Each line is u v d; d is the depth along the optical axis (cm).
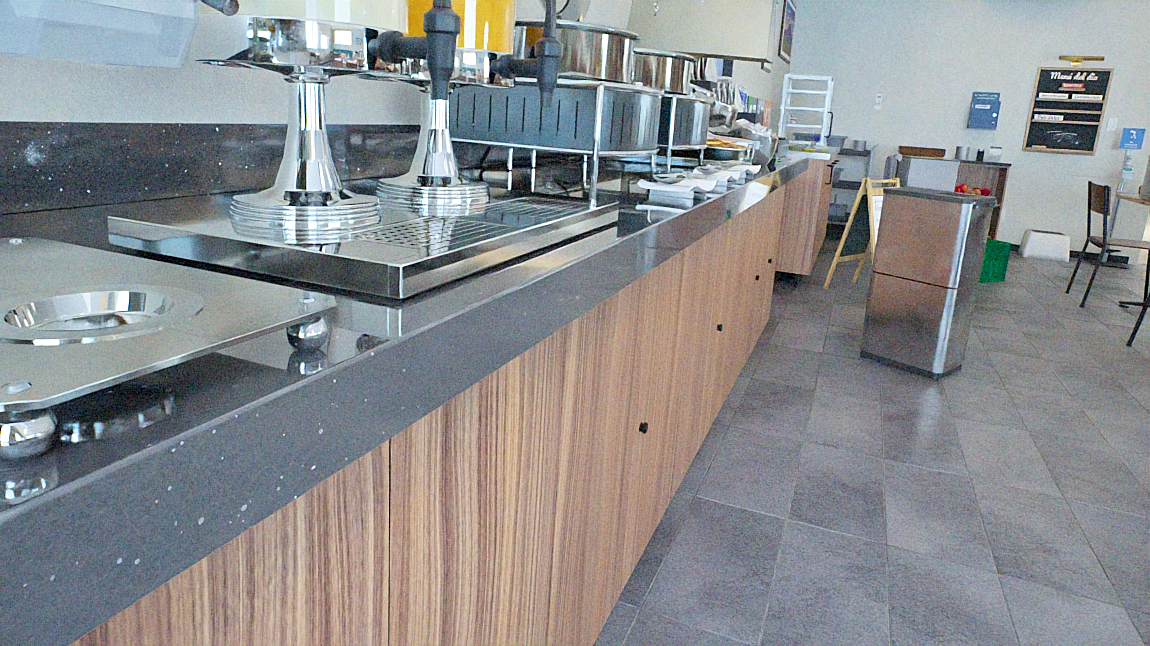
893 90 725.2
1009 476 235.0
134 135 90.1
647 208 115.8
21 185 78.9
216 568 45.9
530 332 64.5
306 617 54.9
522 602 97.3
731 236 218.9
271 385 37.0
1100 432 275.8
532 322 64.6
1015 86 684.1
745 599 166.5
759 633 155.7
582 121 120.8
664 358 156.7
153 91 93.8
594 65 126.8
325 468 40.4
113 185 88.4
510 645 95.4
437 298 55.4
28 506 25.6
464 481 76.4
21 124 78.1
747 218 245.7
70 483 27.0
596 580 130.6
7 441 27.2
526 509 94.0
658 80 169.9
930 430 267.5
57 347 32.2
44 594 26.5
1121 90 653.4
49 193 81.7
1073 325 434.2
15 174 78.2
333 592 57.7
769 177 213.1
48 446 28.4
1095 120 663.6
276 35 59.3
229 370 38.6
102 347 32.6
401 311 51.4
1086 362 362.5
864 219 482.8
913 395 302.1
